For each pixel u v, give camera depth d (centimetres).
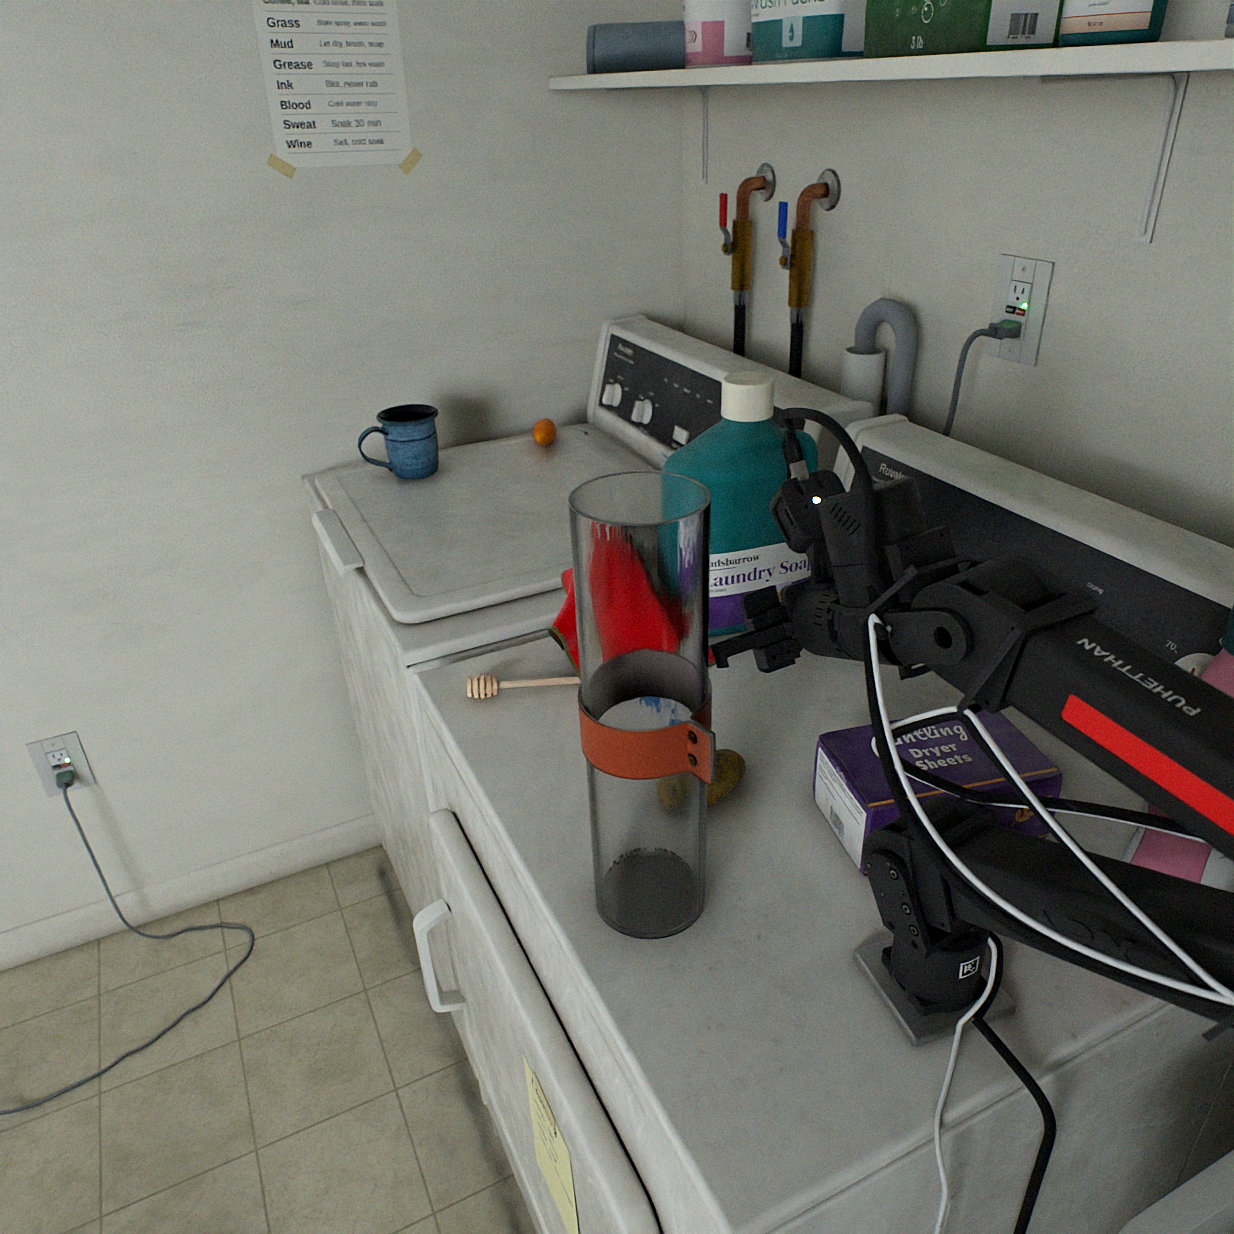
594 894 77.6
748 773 90.4
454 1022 160.3
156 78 138.1
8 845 177.7
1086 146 104.3
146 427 157.4
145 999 179.7
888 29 103.1
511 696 103.2
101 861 187.4
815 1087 62.1
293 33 142.9
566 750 94.5
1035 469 121.5
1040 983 68.6
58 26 130.8
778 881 78.1
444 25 151.4
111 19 133.0
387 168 156.6
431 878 140.2
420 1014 174.7
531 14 156.2
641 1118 65.7
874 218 136.6
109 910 191.5
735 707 99.9
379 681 138.7
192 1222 143.7
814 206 147.7
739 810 85.9
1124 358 106.5
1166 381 102.6
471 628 116.5
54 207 139.3
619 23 150.6
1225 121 90.8
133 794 184.3
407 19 148.8
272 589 178.9
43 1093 163.3
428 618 117.6
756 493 104.6
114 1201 146.9
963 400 129.7
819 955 71.4
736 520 105.4
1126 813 55.1
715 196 171.6
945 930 60.7
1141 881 51.6
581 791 88.9
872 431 118.6
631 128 171.5
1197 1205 59.2
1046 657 48.6
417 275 166.0
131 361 152.3
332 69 147.1
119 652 171.4
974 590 52.1
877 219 136.1
